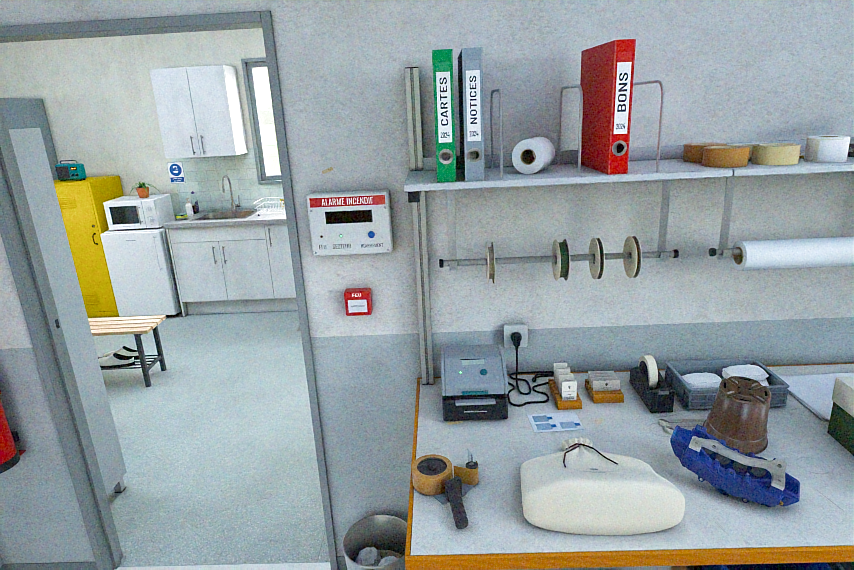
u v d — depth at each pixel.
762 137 1.738
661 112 1.393
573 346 1.971
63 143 5.429
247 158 5.434
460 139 1.635
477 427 1.686
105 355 4.080
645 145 1.753
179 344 4.698
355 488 2.176
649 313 1.926
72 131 5.391
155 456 3.157
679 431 1.437
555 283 1.900
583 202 1.812
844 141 1.424
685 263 1.869
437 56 1.350
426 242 1.799
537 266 1.883
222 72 4.883
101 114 5.336
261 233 5.068
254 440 3.262
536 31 1.658
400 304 1.935
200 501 2.769
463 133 1.434
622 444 1.568
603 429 1.643
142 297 5.242
